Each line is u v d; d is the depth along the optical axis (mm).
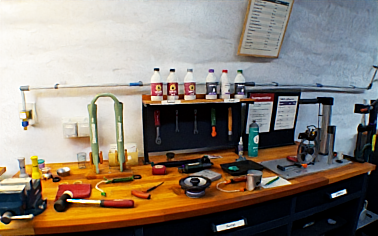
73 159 1404
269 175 1119
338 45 1664
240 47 1409
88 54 1202
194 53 1391
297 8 1406
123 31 1201
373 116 1555
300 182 1011
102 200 814
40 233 658
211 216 879
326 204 1094
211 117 1399
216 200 882
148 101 1153
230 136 1440
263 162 1286
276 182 1027
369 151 1472
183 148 1408
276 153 1494
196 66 1438
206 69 1464
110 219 738
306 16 1453
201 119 1419
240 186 1005
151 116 1323
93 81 1277
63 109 1287
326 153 1376
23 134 1256
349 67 1829
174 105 1356
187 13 1244
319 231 1217
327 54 1681
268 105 1561
